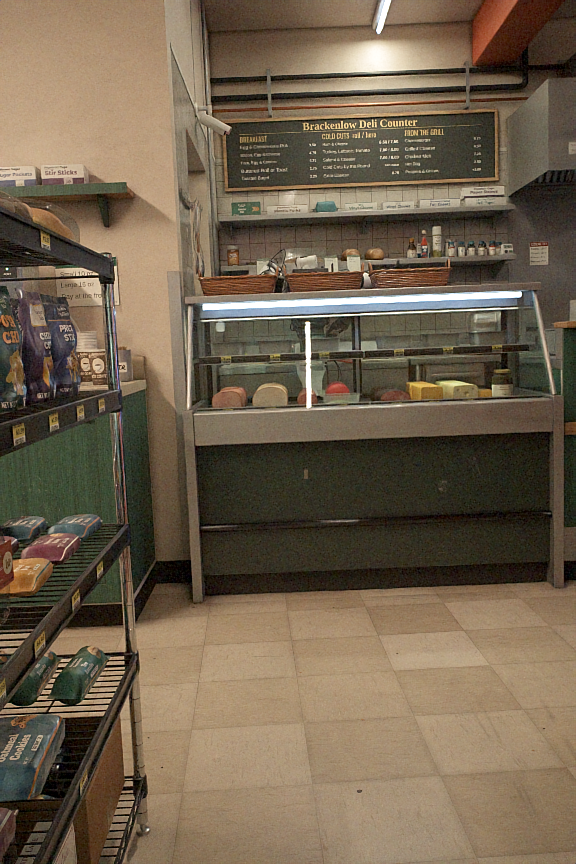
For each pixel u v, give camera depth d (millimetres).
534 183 5488
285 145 5513
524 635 2745
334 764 1962
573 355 3168
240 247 5610
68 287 3367
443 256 5607
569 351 3166
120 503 1623
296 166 5529
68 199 3295
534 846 1618
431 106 5506
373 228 5600
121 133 3301
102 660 1529
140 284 3373
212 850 1648
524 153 5163
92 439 2863
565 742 2022
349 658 2608
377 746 2040
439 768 1924
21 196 3174
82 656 1492
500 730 2096
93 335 3268
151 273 3368
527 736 2059
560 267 5634
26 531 1478
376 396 3410
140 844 1677
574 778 1858
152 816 1775
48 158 3311
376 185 5537
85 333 3247
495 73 5483
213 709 2284
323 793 1838
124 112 3291
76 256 1306
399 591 3274
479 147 5521
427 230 5603
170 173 3321
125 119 3295
